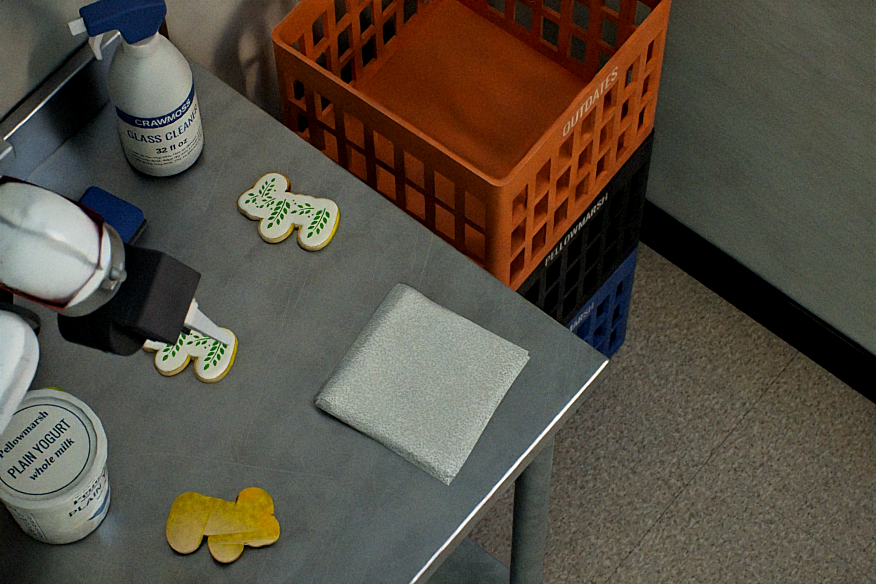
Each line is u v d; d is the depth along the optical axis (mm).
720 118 2902
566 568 3055
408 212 2565
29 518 2043
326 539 2114
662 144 3056
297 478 2143
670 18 2807
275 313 2228
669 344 3215
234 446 2160
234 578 2096
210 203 2289
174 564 2103
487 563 2814
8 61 2186
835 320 3085
